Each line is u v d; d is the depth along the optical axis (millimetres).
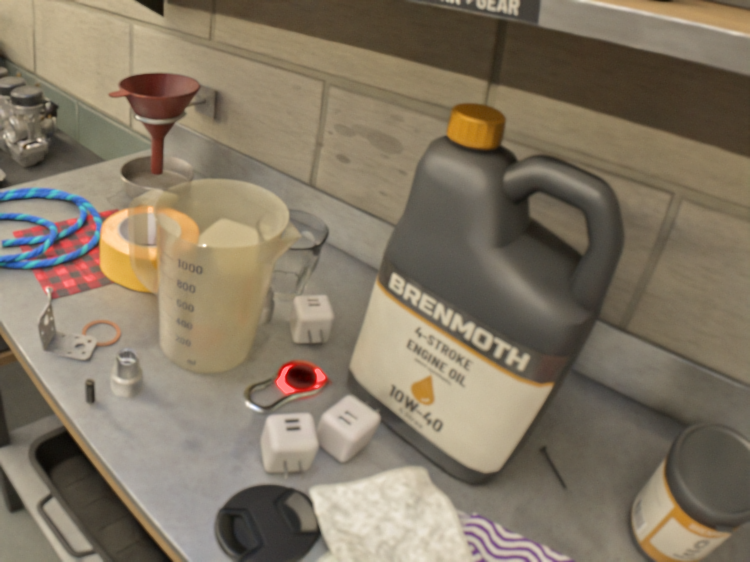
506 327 281
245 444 391
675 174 302
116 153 1177
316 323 496
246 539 296
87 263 679
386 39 590
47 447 888
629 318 333
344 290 584
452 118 362
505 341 280
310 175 721
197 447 394
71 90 1320
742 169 242
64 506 735
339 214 664
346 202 659
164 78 888
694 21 178
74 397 461
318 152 707
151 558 686
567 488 251
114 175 922
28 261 670
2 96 1187
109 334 549
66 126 1374
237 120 839
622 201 351
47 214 803
